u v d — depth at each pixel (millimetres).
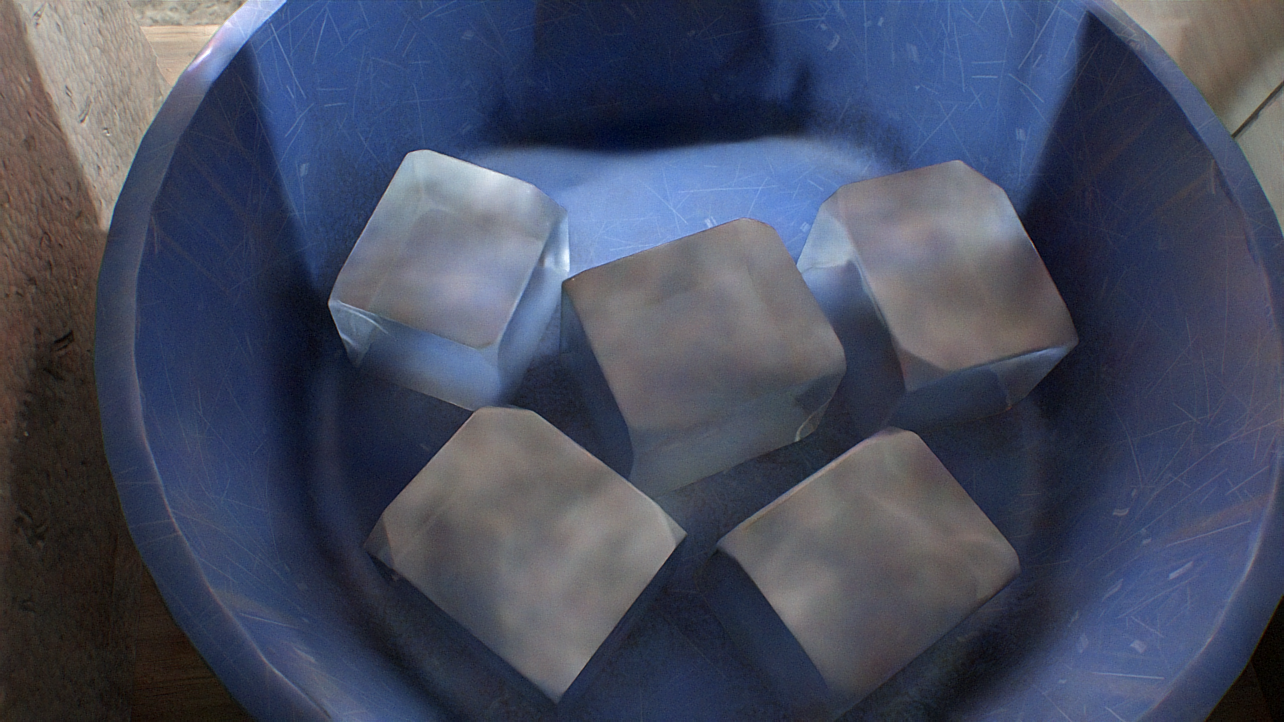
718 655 377
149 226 308
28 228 321
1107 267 393
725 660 377
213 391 330
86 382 351
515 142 470
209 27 496
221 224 346
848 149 477
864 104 459
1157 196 368
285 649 272
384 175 430
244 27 342
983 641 382
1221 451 322
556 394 419
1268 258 327
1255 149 479
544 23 434
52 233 337
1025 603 381
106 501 357
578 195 462
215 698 364
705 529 398
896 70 439
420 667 366
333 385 414
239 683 253
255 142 357
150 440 279
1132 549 340
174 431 296
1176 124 356
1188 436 340
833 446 416
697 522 399
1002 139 423
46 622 307
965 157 441
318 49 370
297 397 396
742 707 370
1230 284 338
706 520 400
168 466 283
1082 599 347
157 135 321
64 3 364
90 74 381
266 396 370
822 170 476
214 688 366
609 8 439
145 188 313
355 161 411
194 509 284
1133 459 363
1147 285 374
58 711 309
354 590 374
